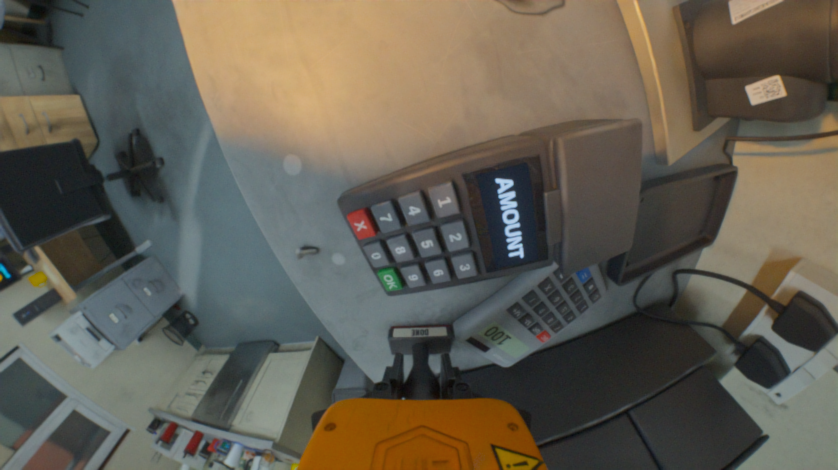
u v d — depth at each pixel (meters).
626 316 0.231
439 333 0.187
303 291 0.174
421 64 0.102
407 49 0.098
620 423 0.138
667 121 0.102
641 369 0.164
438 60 0.102
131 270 0.915
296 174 0.127
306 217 0.142
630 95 0.108
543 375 0.206
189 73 0.649
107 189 0.817
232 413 0.963
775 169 0.087
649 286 0.207
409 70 0.104
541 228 0.109
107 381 0.689
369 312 0.188
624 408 0.142
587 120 0.097
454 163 0.098
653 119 0.111
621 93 0.108
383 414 0.082
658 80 0.090
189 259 1.186
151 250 1.117
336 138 0.119
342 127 0.116
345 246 0.155
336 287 0.173
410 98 0.111
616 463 0.111
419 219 0.110
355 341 0.208
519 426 0.074
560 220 0.097
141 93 0.614
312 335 1.594
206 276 1.268
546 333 0.192
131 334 0.809
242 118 0.105
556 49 0.097
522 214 0.106
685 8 0.059
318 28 0.086
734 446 0.066
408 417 0.081
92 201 0.445
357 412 0.082
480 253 0.122
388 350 0.218
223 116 0.102
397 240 0.118
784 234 0.088
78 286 0.574
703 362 0.133
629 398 0.147
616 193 0.088
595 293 0.176
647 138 0.123
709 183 0.132
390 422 0.077
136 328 0.858
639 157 0.079
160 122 0.726
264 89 0.099
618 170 0.082
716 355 0.172
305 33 0.087
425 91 0.110
